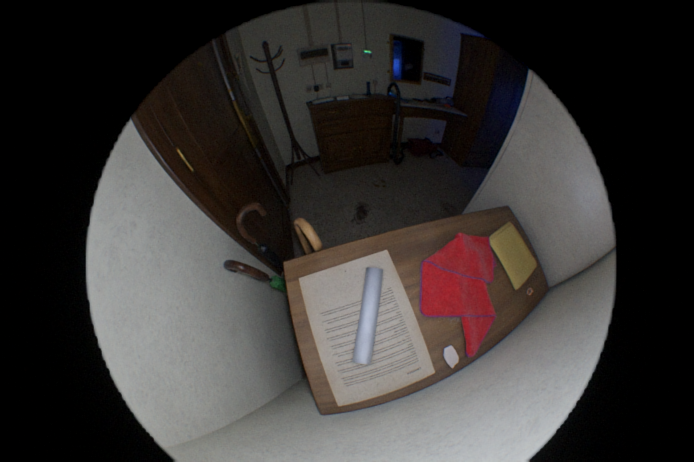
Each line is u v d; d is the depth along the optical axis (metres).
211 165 0.382
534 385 0.074
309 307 0.339
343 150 1.503
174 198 0.225
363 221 1.439
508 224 0.379
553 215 0.234
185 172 0.242
